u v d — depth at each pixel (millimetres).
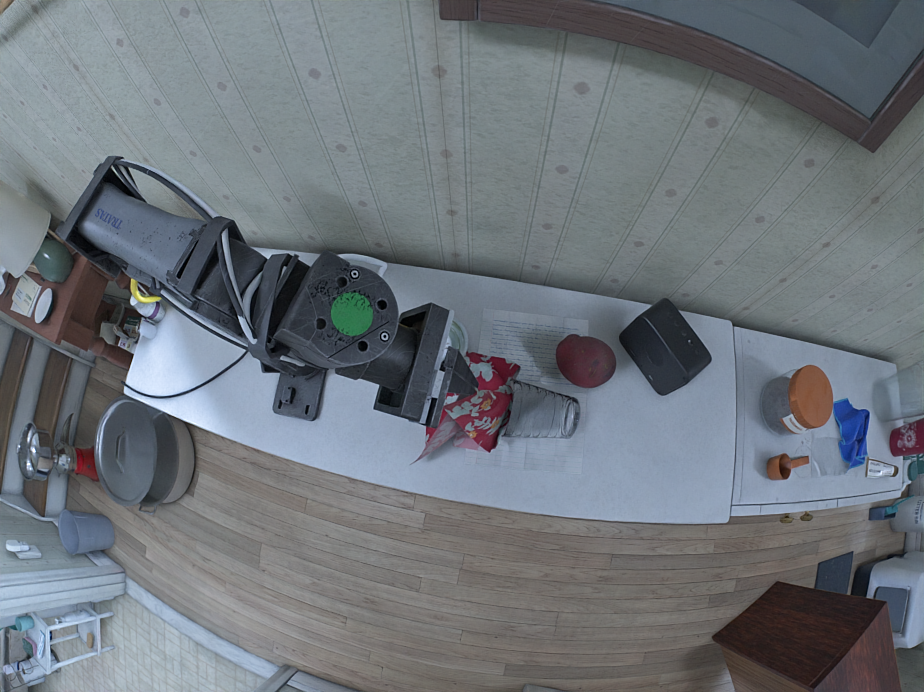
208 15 230
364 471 514
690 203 391
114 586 923
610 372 511
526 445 526
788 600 851
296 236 632
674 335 486
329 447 526
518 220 497
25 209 450
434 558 1148
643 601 1060
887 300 405
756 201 352
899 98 138
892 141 190
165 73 290
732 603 1013
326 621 1048
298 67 304
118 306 1308
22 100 253
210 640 960
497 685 958
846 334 548
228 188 513
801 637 626
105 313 1296
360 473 513
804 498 482
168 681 831
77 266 671
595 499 495
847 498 469
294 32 264
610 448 521
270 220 591
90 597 768
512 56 276
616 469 509
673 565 1102
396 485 507
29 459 838
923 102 134
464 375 361
